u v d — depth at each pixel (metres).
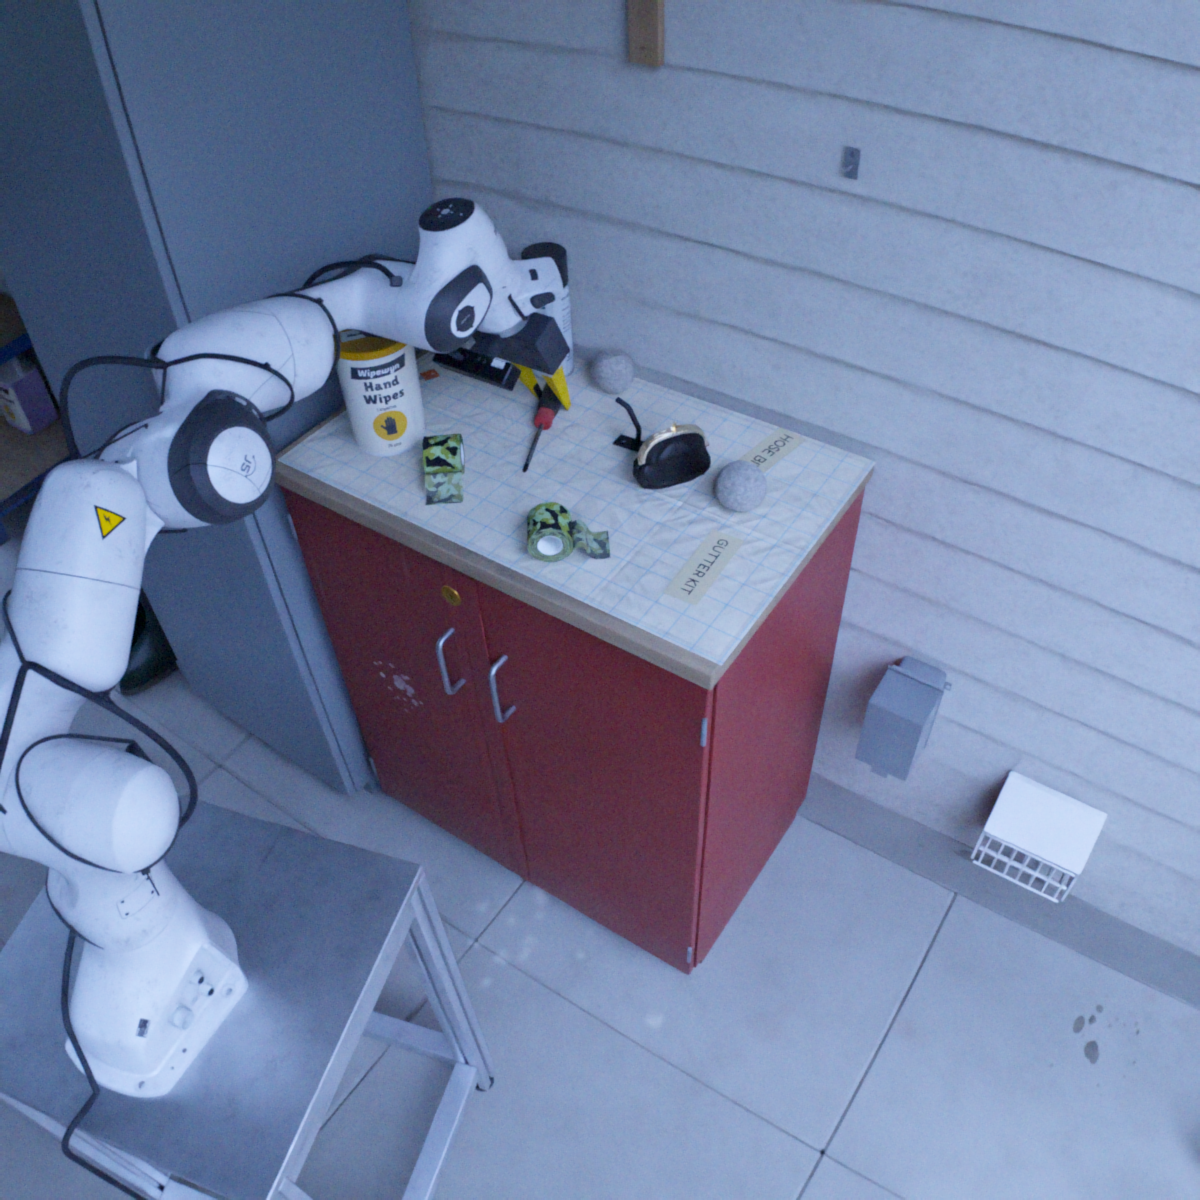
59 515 0.802
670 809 1.380
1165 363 1.059
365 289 1.170
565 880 1.753
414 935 1.233
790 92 1.122
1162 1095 1.582
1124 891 1.621
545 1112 1.624
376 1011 1.754
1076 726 1.476
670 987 1.778
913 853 1.896
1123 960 1.733
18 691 0.773
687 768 1.288
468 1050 1.494
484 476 1.371
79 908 0.857
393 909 1.115
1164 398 1.091
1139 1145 1.526
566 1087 1.654
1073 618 1.357
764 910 1.880
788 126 1.147
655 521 1.296
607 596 1.204
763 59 1.105
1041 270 1.085
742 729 1.349
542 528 1.209
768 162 1.188
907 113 1.060
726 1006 1.749
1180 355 1.044
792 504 1.313
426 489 1.340
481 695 1.480
